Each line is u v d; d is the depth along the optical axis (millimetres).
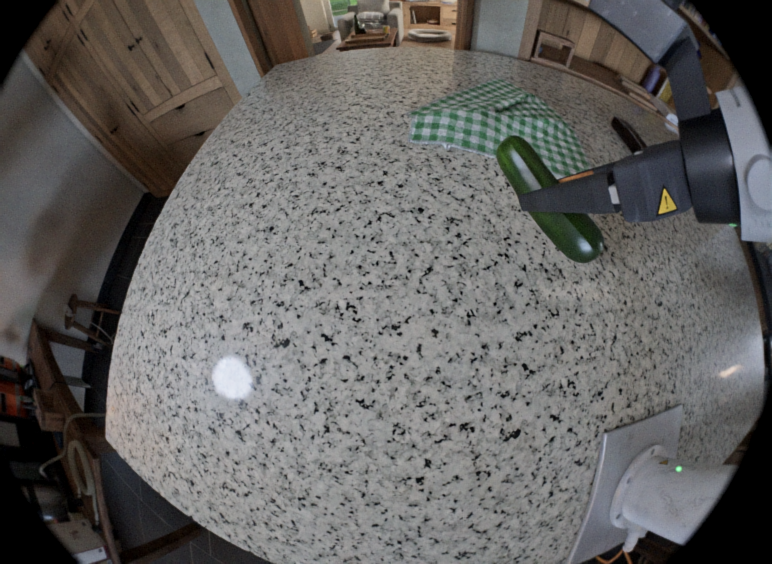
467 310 239
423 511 158
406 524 153
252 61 725
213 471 187
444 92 417
